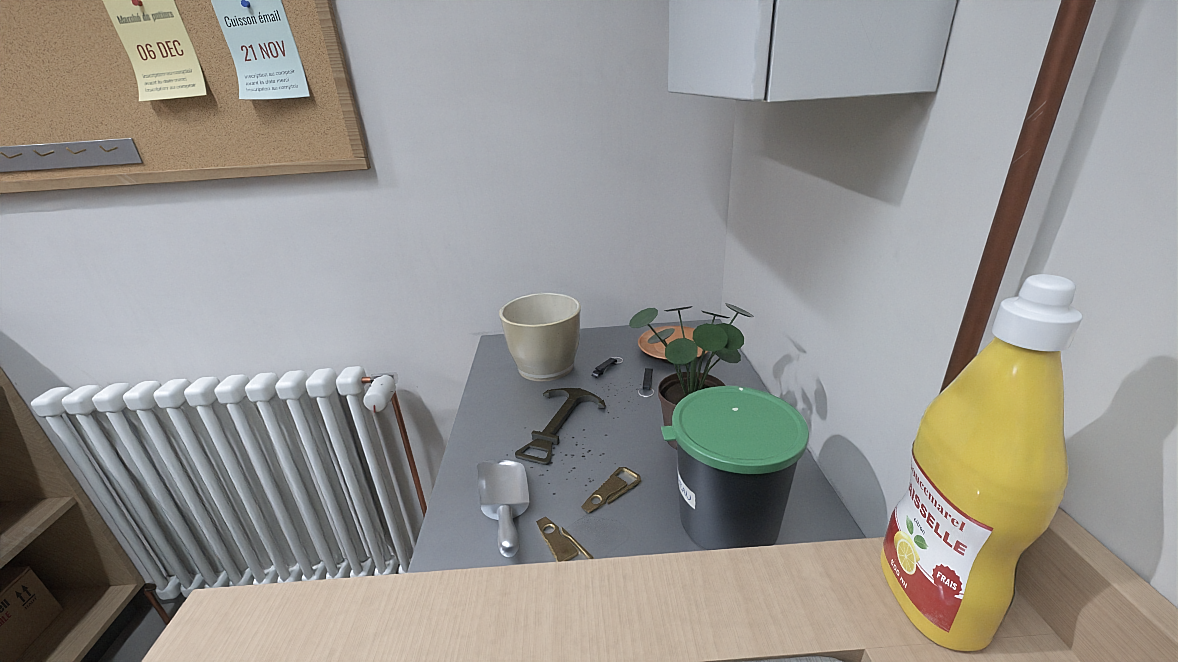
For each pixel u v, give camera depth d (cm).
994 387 25.2
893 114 46.3
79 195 90.8
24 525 111.3
